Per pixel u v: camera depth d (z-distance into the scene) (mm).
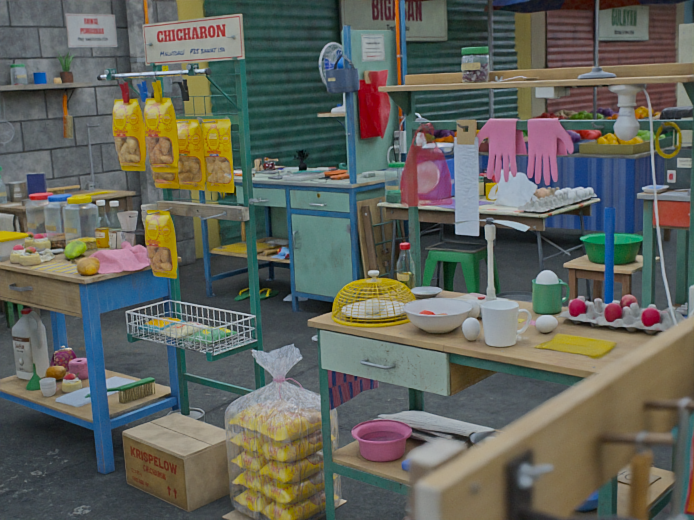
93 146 6504
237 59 2996
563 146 2514
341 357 2508
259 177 5761
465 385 2355
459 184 2695
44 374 3940
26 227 5643
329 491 2646
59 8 6203
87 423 3437
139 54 6475
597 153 6827
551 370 2090
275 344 4979
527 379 4235
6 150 6004
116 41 6568
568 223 7051
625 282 4313
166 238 3231
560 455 696
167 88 6515
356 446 2694
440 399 4029
